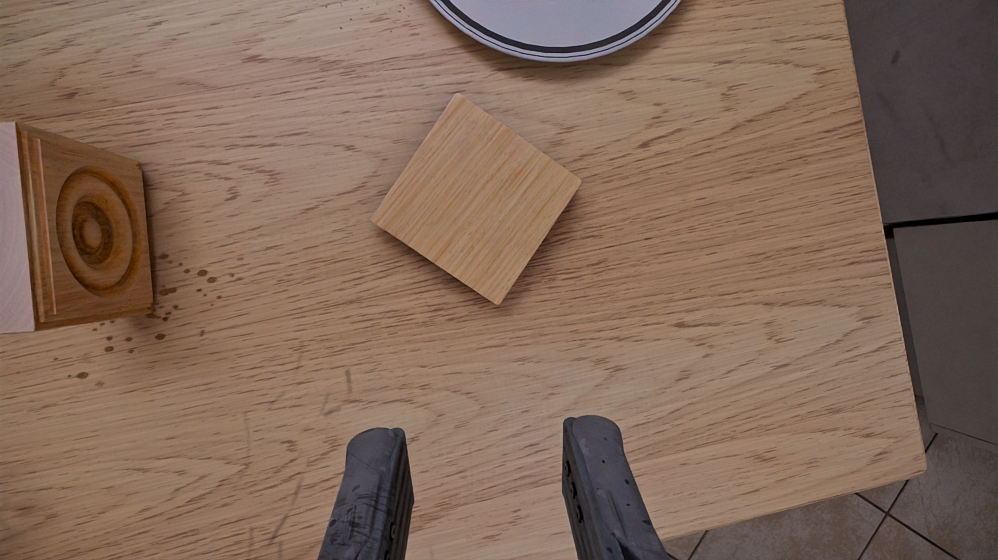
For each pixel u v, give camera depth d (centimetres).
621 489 11.0
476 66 33.0
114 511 31.8
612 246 34.0
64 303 24.0
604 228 33.9
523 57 31.7
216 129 31.7
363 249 32.6
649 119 34.0
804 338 35.2
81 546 31.7
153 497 31.9
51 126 31.0
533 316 33.6
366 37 32.3
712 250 34.5
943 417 103.0
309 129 32.2
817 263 35.2
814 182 35.0
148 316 31.6
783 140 34.8
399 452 12.5
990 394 92.7
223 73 31.7
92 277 26.1
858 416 35.7
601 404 34.2
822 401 35.4
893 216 101.8
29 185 22.9
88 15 31.0
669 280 34.3
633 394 34.3
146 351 31.7
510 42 31.6
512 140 31.0
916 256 101.1
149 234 31.6
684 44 34.0
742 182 34.6
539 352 33.7
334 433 32.8
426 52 32.7
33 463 31.3
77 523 31.6
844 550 116.7
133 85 31.3
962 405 98.4
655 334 34.4
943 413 102.8
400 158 32.7
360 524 10.4
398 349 33.0
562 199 31.4
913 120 93.6
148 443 31.8
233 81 31.8
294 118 32.1
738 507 35.1
